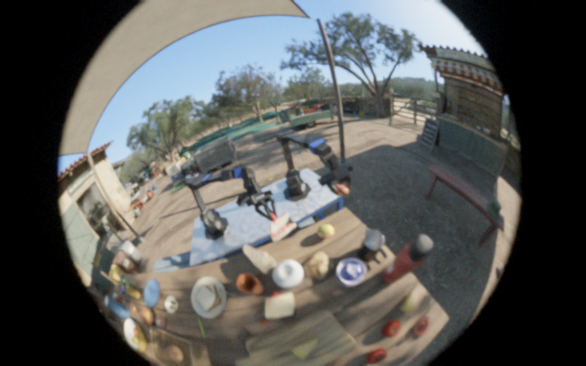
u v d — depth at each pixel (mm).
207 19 444
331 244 526
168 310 229
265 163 3302
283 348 179
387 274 291
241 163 3717
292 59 5393
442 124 1885
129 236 1705
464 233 531
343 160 2431
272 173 2780
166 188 3858
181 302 308
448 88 1660
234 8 446
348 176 417
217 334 213
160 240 1604
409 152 2290
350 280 329
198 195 641
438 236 768
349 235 537
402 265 224
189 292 369
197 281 414
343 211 663
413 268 193
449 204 952
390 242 1025
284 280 351
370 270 374
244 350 168
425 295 174
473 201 445
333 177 468
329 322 245
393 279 264
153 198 3435
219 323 261
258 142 5296
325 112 5205
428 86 37974
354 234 534
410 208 1241
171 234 1730
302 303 338
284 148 799
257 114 11371
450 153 1766
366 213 1432
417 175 1650
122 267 574
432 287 421
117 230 1912
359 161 2442
